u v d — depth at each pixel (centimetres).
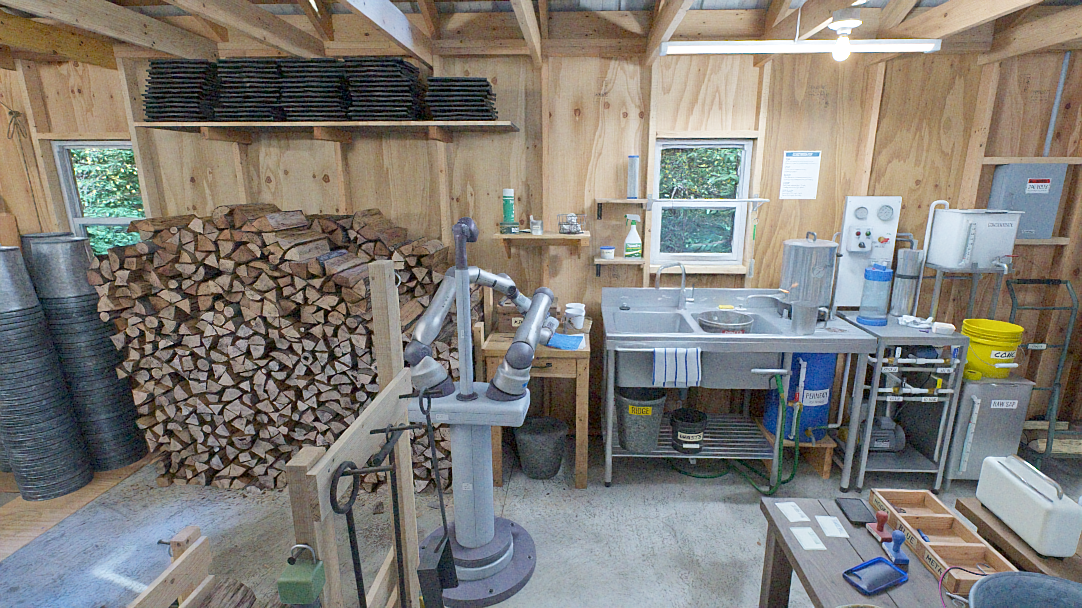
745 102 306.2
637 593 218.4
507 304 297.8
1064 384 339.7
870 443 294.9
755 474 306.1
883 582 127.8
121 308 268.6
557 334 287.5
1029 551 134.7
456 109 274.6
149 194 327.0
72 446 285.2
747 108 307.0
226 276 259.6
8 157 331.8
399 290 298.1
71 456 285.2
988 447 281.2
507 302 297.9
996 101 300.6
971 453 282.5
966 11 219.8
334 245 298.5
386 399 117.4
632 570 231.2
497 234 297.5
